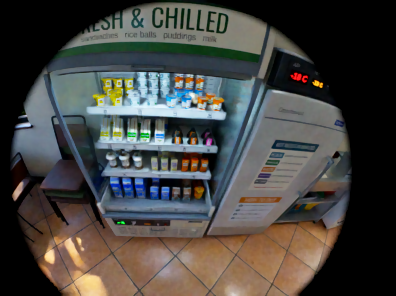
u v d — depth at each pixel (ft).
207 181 4.435
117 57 1.607
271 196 3.467
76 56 1.542
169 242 5.082
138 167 3.802
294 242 5.243
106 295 3.746
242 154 2.664
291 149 2.493
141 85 3.170
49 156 5.354
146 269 4.400
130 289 3.951
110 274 4.180
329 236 5.361
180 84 3.190
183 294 3.974
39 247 4.354
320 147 2.459
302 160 2.677
